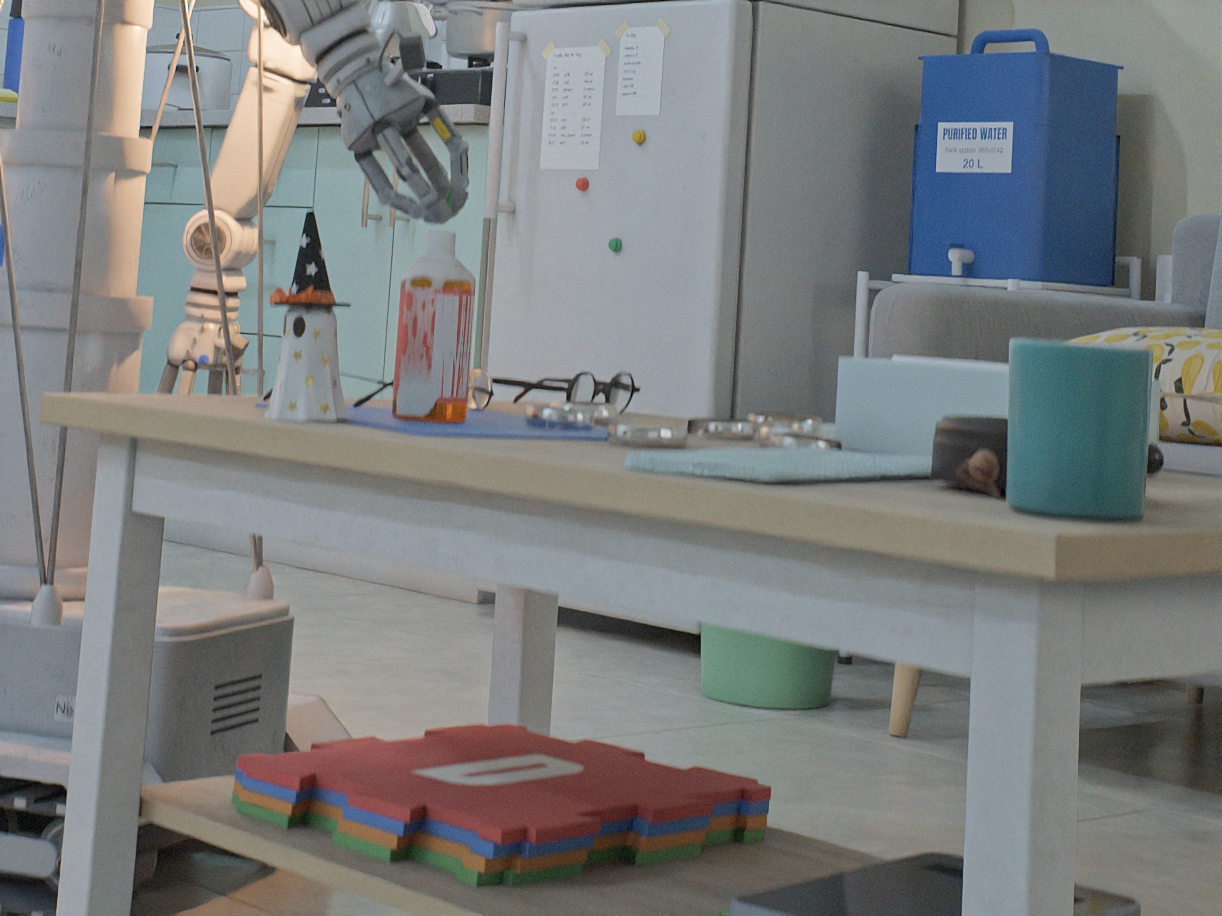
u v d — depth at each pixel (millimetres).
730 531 1462
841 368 1857
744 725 3246
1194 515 1434
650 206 3972
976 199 3881
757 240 3911
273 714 2325
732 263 3870
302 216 4725
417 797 1801
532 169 4193
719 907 1698
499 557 1609
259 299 2443
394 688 3362
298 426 1720
